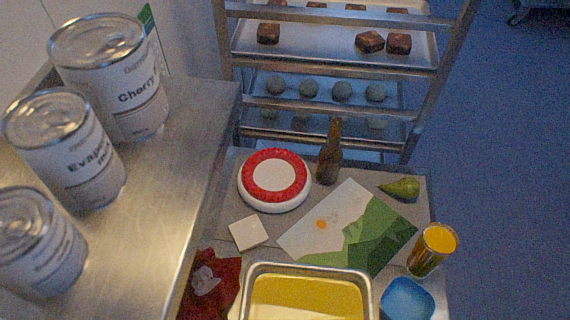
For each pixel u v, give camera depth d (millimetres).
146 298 334
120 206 395
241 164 1027
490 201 1985
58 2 503
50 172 333
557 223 1896
